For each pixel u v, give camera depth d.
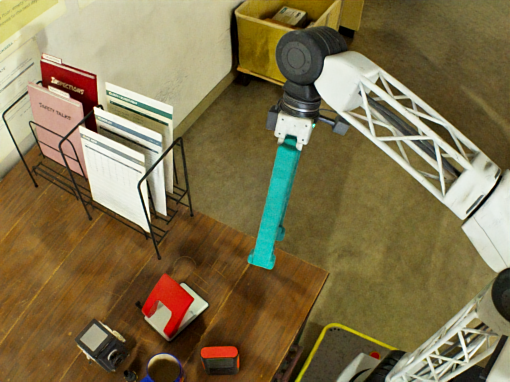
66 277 1.182
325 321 1.932
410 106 2.843
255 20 2.386
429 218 2.287
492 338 1.849
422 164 2.524
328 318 1.941
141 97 1.047
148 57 1.978
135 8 1.724
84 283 1.175
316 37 0.637
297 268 1.228
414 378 1.016
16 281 1.162
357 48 3.238
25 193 1.360
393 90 2.938
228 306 1.153
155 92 2.165
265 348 1.083
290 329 1.117
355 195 2.371
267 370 1.047
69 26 1.431
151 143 1.036
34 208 1.324
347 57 0.634
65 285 1.167
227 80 2.855
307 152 2.551
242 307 1.153
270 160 2.506
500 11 3.986
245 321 1.128
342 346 1.578
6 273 1.175
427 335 1.879
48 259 1.214
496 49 3.439
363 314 1.953
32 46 1.310
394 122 0.634
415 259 2.131
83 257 1.226
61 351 1.045
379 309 1.967
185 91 2.436
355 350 1.567
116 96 1.087
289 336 1.105
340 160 2.521
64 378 0.999
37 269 1.191
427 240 2.201
